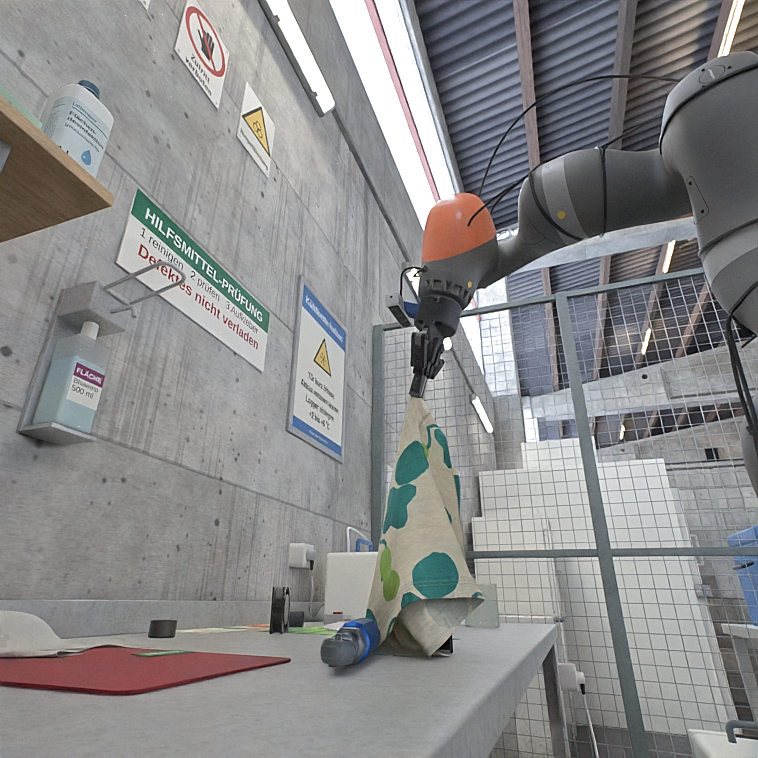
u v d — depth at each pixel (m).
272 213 1.812
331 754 0.236
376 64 4.158
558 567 4.823
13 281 0.867
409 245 3.724
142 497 1.071
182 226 1.321
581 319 12.916
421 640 0.634
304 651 0.694
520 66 6.591
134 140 1.194
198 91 1.473
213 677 0.448
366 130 3.031
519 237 0.857
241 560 1.365
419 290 0.874
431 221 0.883
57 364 0.880
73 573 0.898
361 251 2.734
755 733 1.486
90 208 0.765
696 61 7.050
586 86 7.124
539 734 2.744
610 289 2.341
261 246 1.705
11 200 0.753
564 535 4.913
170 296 1.228
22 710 0.319
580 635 4.545
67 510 0.904
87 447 0.960
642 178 0.716
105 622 0.907
